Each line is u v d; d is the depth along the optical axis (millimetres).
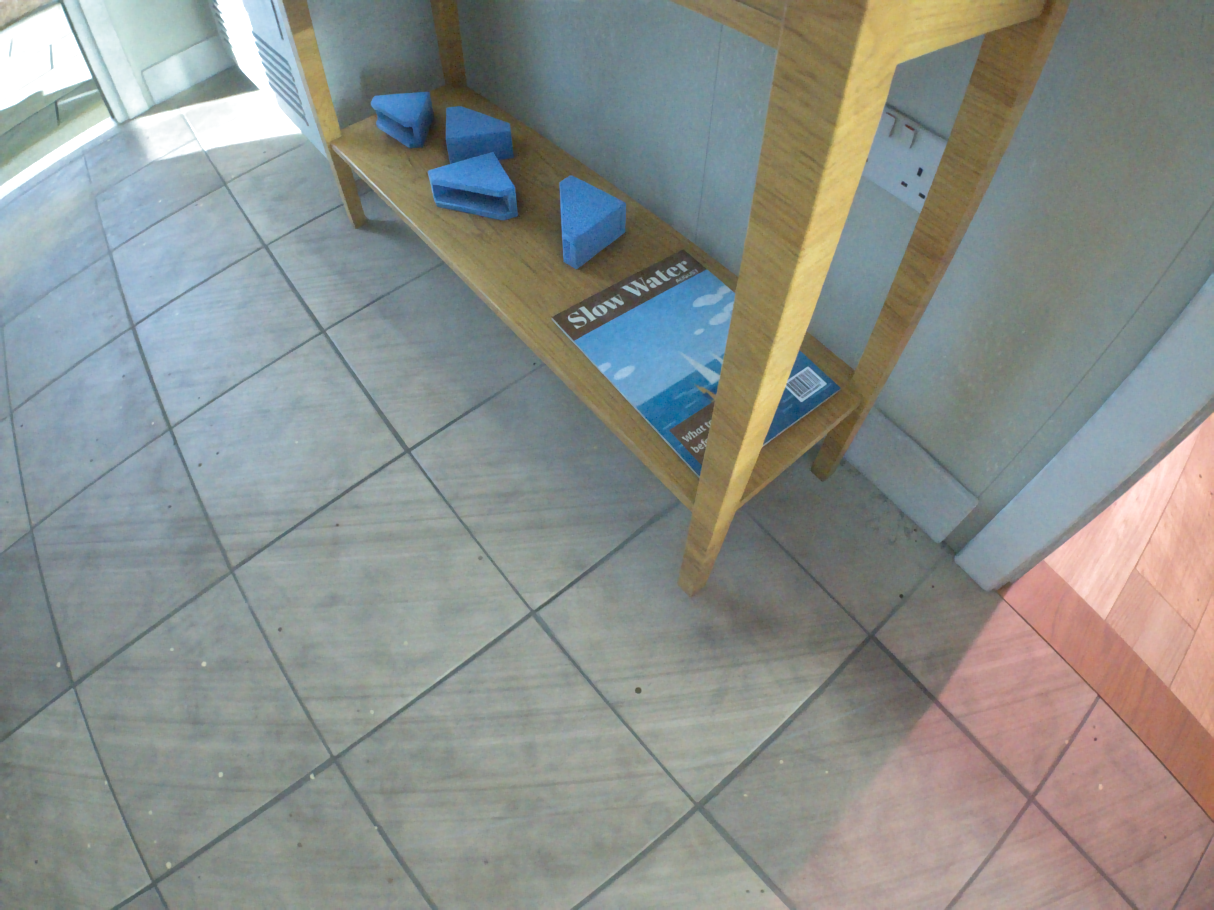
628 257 867
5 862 578
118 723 710
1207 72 323
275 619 800
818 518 892
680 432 716
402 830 673
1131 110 393
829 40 251
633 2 754
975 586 837
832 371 771
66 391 998
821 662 786
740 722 748
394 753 720
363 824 674
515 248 875
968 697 756
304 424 963
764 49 653
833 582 843
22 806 626
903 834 671
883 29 244
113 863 610
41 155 1473
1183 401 469
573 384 755
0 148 1546
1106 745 709
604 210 840
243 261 1162
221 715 730
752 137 749
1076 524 659
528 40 976
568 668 782
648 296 822
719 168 827
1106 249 479
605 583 841
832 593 835
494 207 906
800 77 275
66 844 611
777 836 677
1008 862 642
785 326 403
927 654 788
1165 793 663
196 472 915
